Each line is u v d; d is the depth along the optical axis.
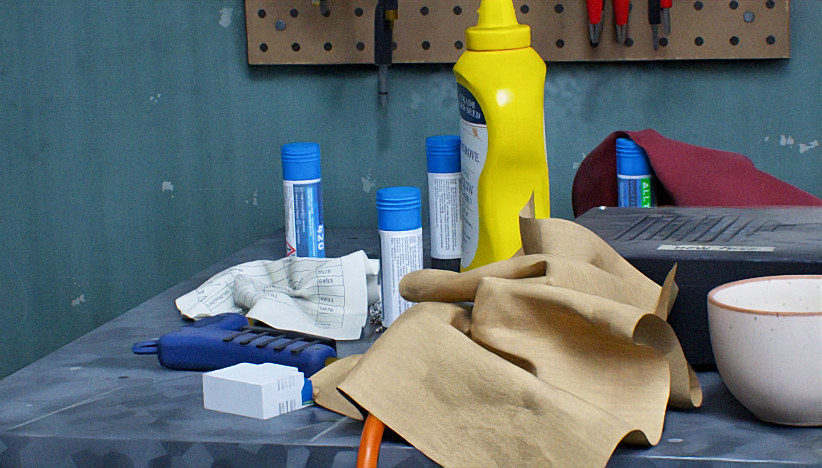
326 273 1.503
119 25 1.853
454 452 1.196
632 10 1.726
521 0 1.747
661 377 1.212
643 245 1.348
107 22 1.855
